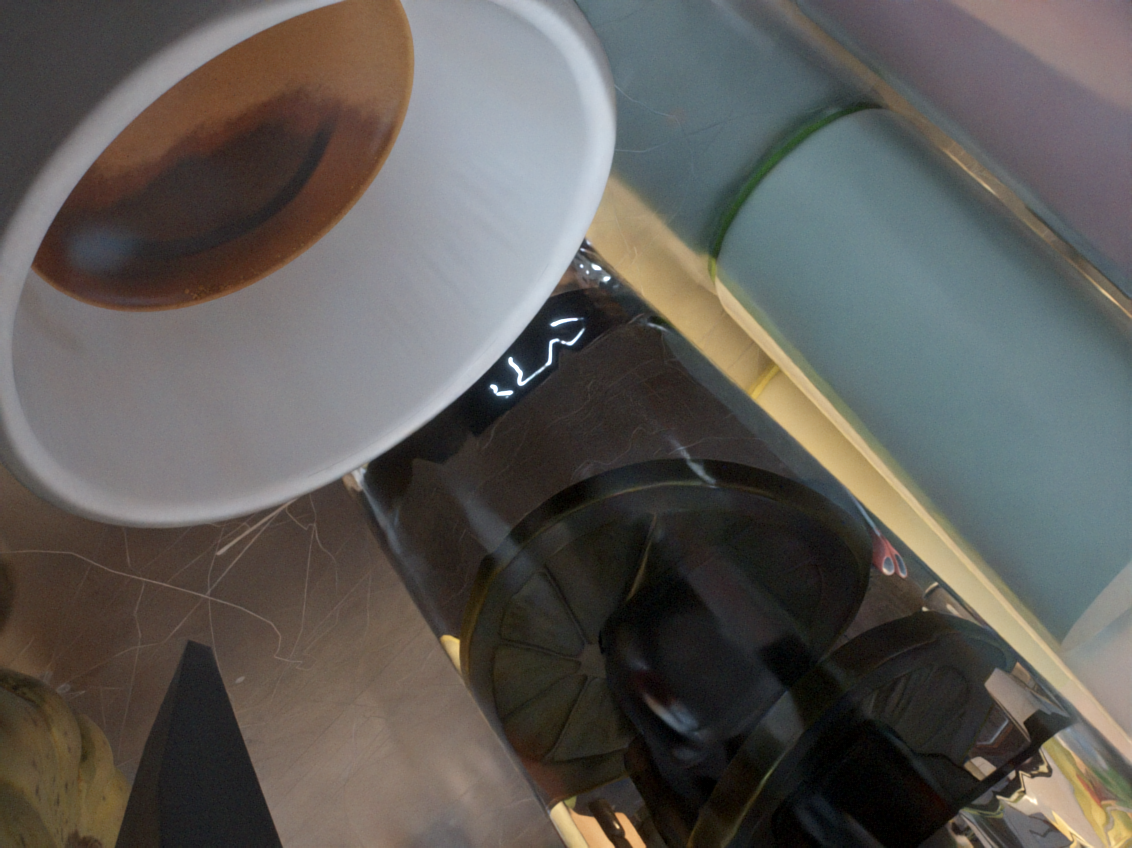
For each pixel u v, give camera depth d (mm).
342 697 348
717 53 250
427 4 151
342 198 173
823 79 277
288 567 287
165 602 269
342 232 175
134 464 151
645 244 282
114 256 157
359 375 172
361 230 174
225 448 162
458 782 446
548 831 554
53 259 151
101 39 110
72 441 142
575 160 155
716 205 287
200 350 167
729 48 251
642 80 242
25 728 207
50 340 148
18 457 130
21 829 188
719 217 292
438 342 171
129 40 109
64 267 153
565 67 141
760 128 276
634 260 284
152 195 155
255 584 284
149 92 108
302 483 165
